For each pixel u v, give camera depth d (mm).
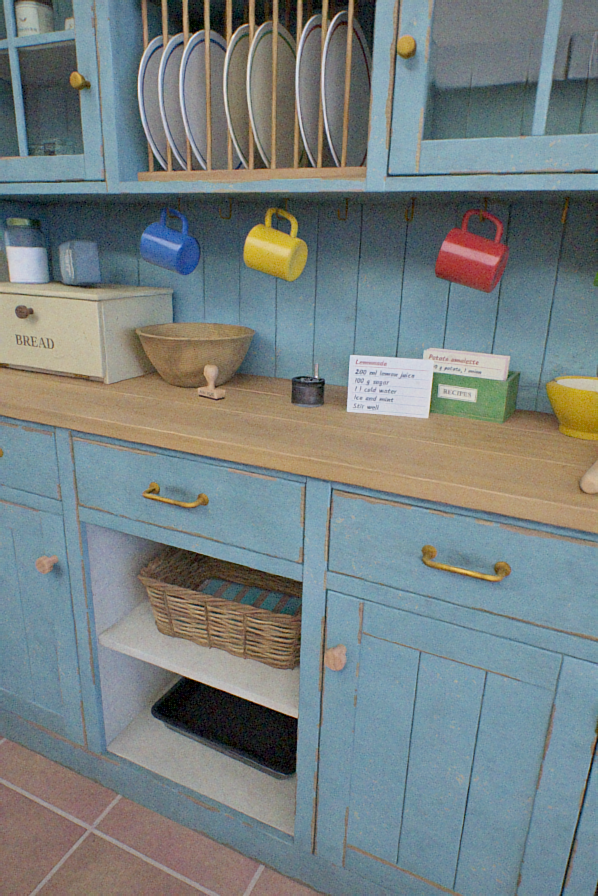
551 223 1063
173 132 1099
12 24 1122
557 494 770
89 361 1261
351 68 1041
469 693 898
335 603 951
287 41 1075
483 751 916
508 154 833
